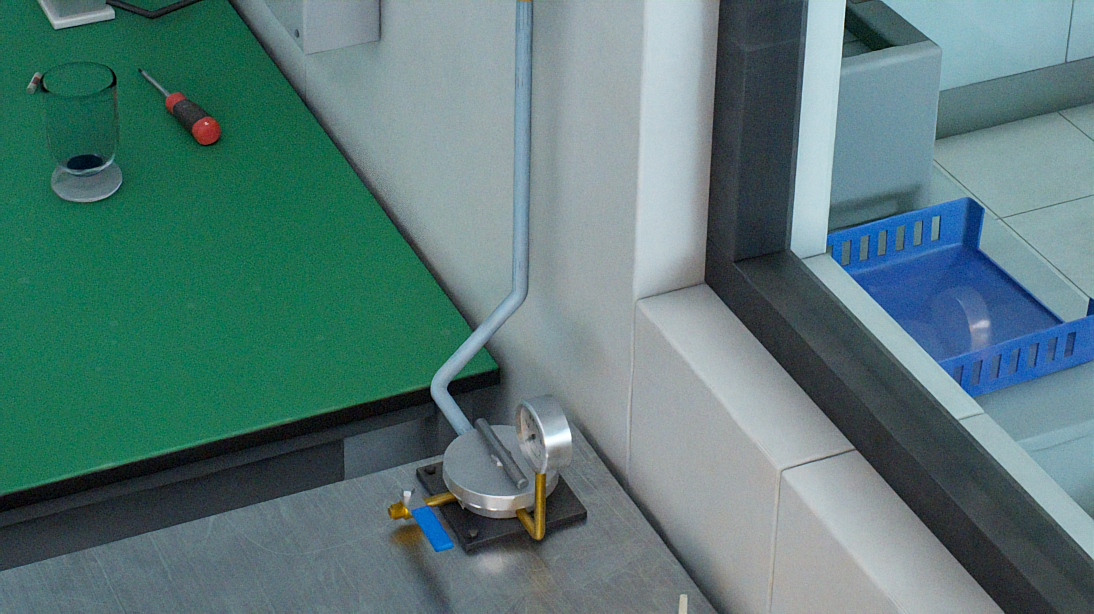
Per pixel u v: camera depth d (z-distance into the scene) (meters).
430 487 2.365
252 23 3.291
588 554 2.296
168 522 2.621
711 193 2.278
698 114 2.239
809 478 2.078
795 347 2.179
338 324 2.694
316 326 2.690
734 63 2.188
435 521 2.275
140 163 2.975
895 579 1.970
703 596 2.248
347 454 3.250
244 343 2.662
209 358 2.638
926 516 2.021
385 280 2.767
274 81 3.149
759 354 2.228
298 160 2.985
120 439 2.517
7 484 2.453
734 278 2.266
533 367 2.572
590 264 2.383
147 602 2.233
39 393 2.582
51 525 2.561
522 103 2.375
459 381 2.618
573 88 2.343
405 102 2.788
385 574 2.269
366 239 2.838
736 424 2.149
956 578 1.971
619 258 2.317
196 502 2.624
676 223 2.284
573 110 2.353
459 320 2.702
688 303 2.296
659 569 2.279
